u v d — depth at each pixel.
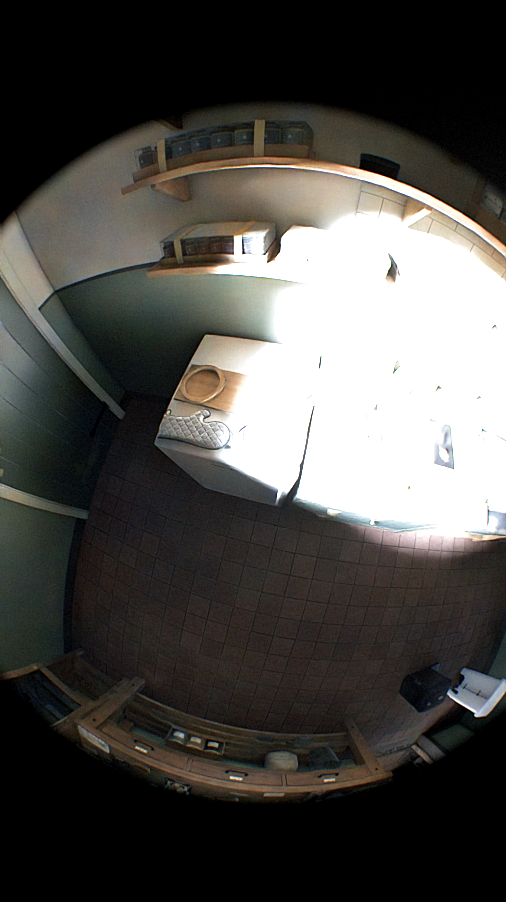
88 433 1.411
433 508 0.701
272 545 1.484
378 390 0.866
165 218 0.445
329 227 0.441
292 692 1.067
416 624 1.227
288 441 0.816
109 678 0.889
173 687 1.039
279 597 1.359
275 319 0.852
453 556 1.404
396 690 0.989
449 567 1.374
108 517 1.507
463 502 0.705
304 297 0.720
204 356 0.950
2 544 0.611
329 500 0.717
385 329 0.732
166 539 1.478
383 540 1.484
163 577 1.380
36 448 0.925
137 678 1.008
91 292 0.750
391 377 0.893
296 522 1.537
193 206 0.411
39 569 0.908
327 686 1.079
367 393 0.804
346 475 0.730
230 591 1.368
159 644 1.185
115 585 1.324
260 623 1.290
